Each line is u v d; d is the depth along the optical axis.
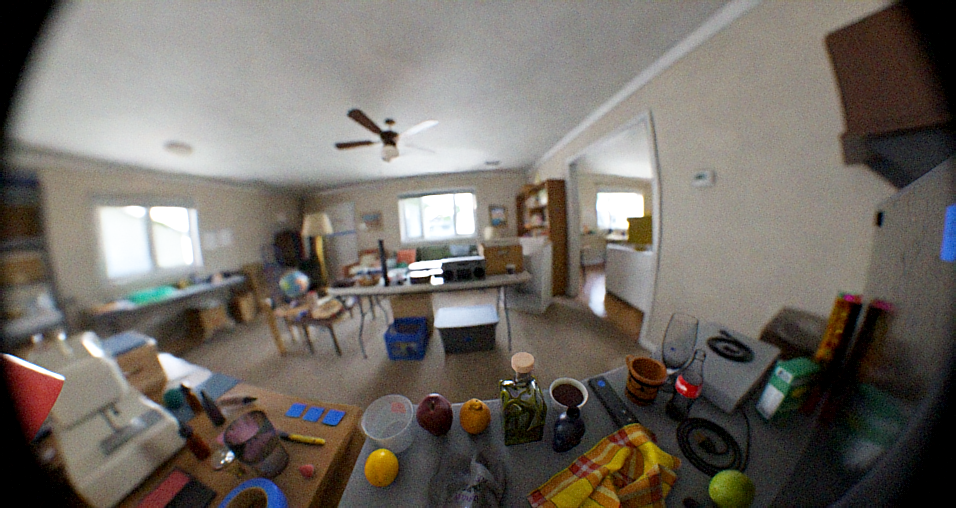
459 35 0.808
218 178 1.570
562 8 0.604
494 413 0.352
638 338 1.422
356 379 1.199
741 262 0.596
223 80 0.514
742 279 0.589
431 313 2.027
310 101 1.067
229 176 1.660
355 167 2.774
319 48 0.661
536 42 0.862
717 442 0.147
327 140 1.739
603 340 1.527
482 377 1.283
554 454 0.241
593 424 0.284
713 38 0.424
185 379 0.218
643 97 1.056
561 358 1.398
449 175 4.018
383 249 1.355
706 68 0.541
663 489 0.122
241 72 0.545
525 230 4.338
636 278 1.911
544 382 1.168
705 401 0.231
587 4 0.553
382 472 0.181
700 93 0.638
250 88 0.685
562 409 0.305
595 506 0.132
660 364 0.306
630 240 3.494
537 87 1.329
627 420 0.254
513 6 0.622
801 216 0.297
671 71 0.758
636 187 4.533
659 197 1.141
